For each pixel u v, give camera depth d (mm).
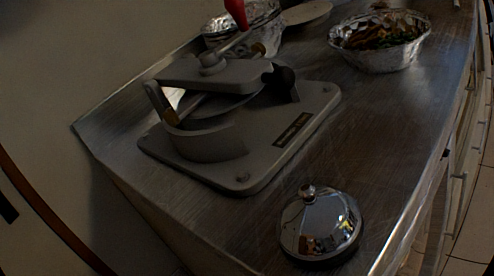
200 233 363
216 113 427
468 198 1134
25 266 556
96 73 634
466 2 600
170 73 536
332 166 372
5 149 516
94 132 635
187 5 752
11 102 514
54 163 598
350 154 376
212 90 447
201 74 463
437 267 853
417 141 347
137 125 683
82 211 655
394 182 316
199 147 429
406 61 465
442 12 596
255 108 516
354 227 262
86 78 620
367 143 379
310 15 781
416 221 429
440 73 430
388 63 467
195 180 449
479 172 1200
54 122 587
